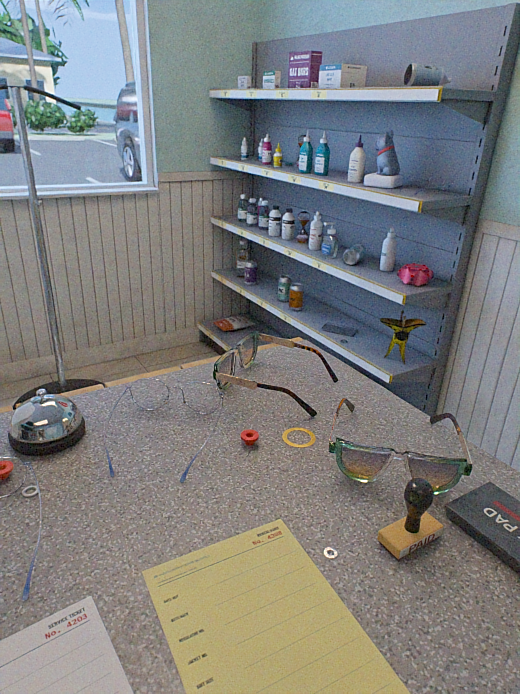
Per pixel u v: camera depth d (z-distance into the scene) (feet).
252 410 2.231
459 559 1.533
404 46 5.962
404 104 6.114
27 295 8.106
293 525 1.628
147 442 1.996
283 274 9.042
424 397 6.721
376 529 1.627
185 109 8.312
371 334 7.125
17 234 7.699
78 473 1.819
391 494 1.777
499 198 5.513
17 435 1.885
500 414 6.036
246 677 1.197
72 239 8.144
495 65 5.073
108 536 1.563
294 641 1.279
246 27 8.343
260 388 2.408
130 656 1.234
